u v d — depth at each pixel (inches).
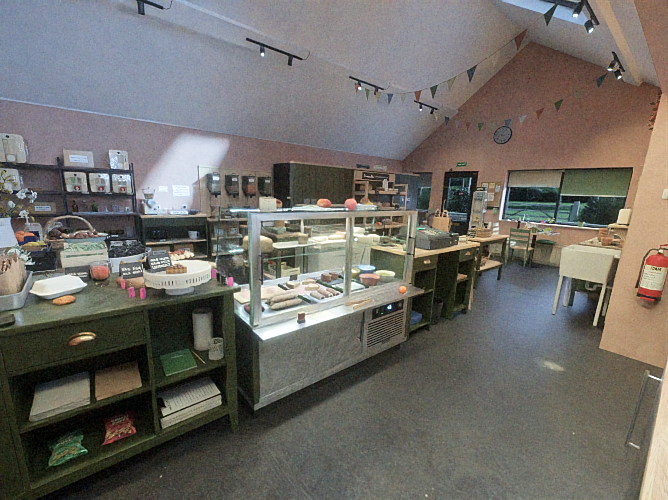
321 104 248.62
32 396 52.60
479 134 309.07
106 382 55.82
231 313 63.85
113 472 59.18
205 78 193.08
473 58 261.75
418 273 126.79
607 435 73.50
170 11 150.88
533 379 95.10
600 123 237.14
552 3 181.75
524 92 274.58
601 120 236.51
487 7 218.83
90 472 52.49
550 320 142.05
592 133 241.44
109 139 194.78
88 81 170.46
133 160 204.95
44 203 174.26
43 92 167.52
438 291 140.72
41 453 53.94
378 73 239.68
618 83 227.02
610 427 76.14
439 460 64.73
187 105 206.21
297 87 224.60
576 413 80.67
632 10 129.15
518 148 283.07
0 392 43.25
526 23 223.12
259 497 55.50
